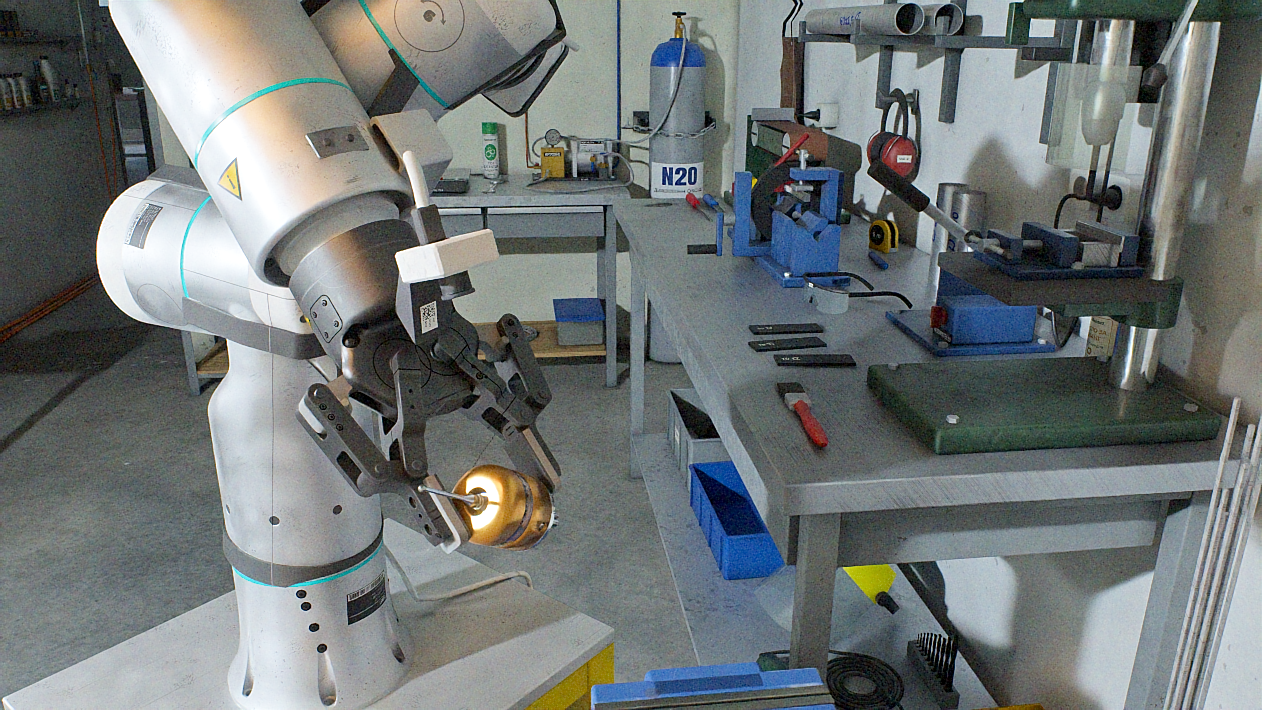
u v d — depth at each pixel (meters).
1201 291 1.295
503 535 0.470
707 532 2.345
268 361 0.674
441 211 3.472
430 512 0.466
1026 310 1.474
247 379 0.679
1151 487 1.111
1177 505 1.215
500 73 0.622
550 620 0.897
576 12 3.816
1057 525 1.221
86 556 2.565
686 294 1.804
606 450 3.251
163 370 3.981
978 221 1.743
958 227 1.446
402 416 0.471
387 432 0.494
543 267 4.145
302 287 0.489
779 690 0.561
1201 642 0.371
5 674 2.086
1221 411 1.265
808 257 1.848
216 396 0.710
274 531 0.721
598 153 3.813
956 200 1.746
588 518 2.796
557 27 0.644
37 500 2.868
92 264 5.531
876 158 2.255
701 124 3.808
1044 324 1.634
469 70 0.595
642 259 2.186
